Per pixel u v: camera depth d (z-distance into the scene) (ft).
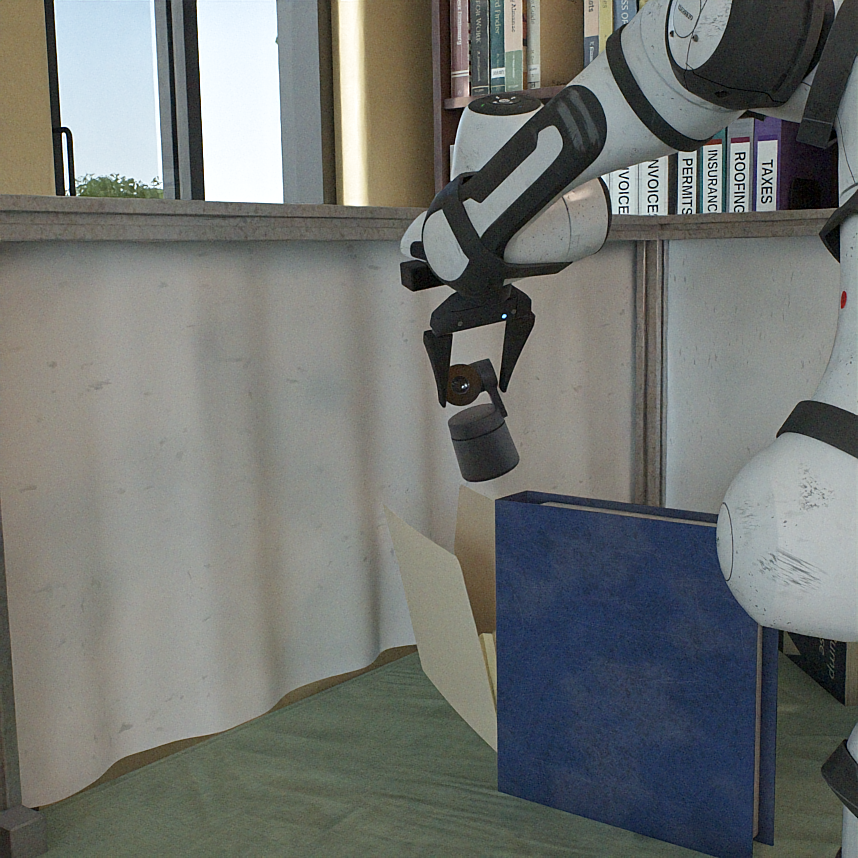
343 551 4.959
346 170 7.689
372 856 3.490
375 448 5.139
